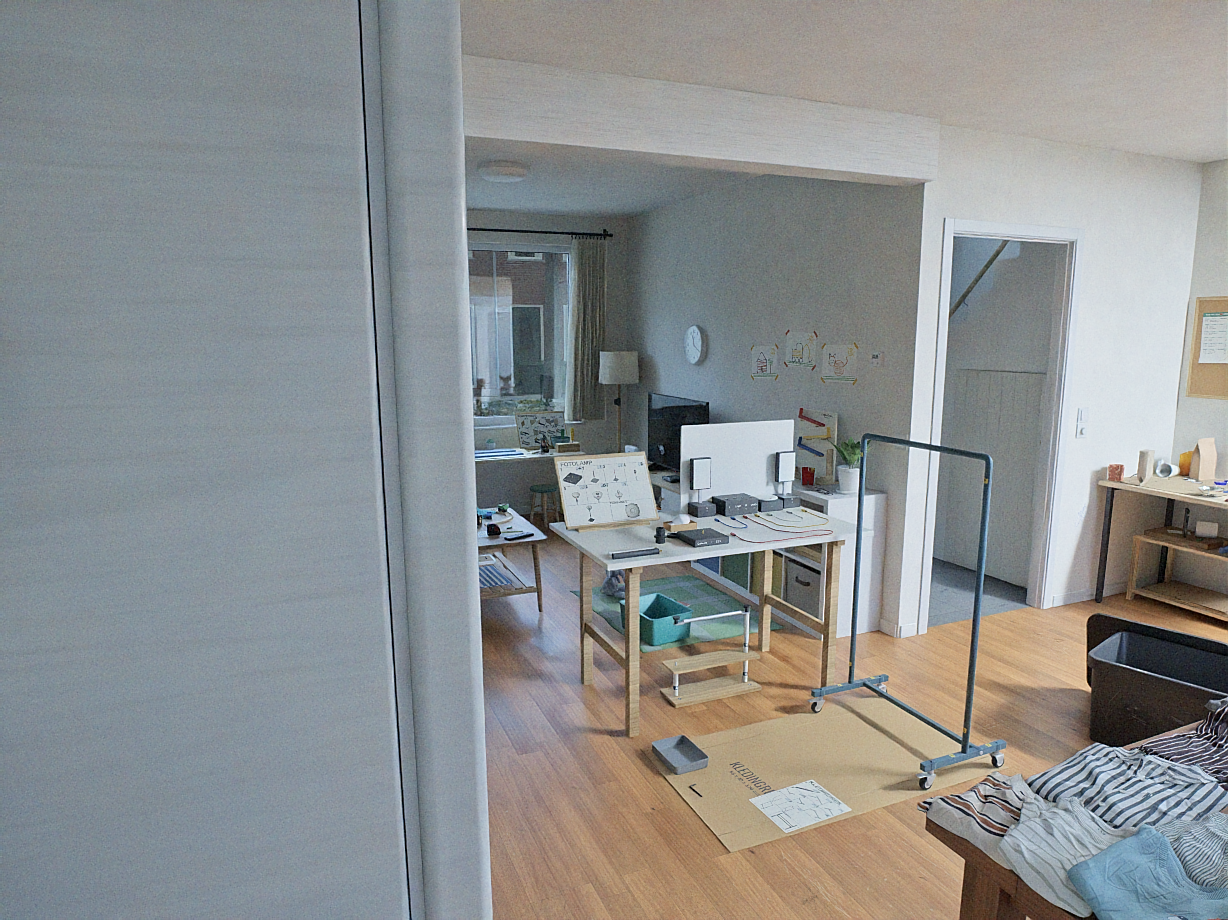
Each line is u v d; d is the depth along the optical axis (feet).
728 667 12.580
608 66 9.650
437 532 1.763
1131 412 15.230
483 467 22.469
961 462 17.542
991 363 16.675
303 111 1.524
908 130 11.795
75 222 1.408
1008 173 13.038
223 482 1.575
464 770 1.881
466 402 1.747
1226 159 14.547
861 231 13.828
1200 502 13.334
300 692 1.701
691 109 10.388
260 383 1.573
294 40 1.497
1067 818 4.223
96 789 1.571
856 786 9.229
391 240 1.646
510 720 10.885
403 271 1.649
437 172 1.640
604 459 11.686
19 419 1.422
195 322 1.510
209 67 1.450
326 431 1.637
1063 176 13.539
